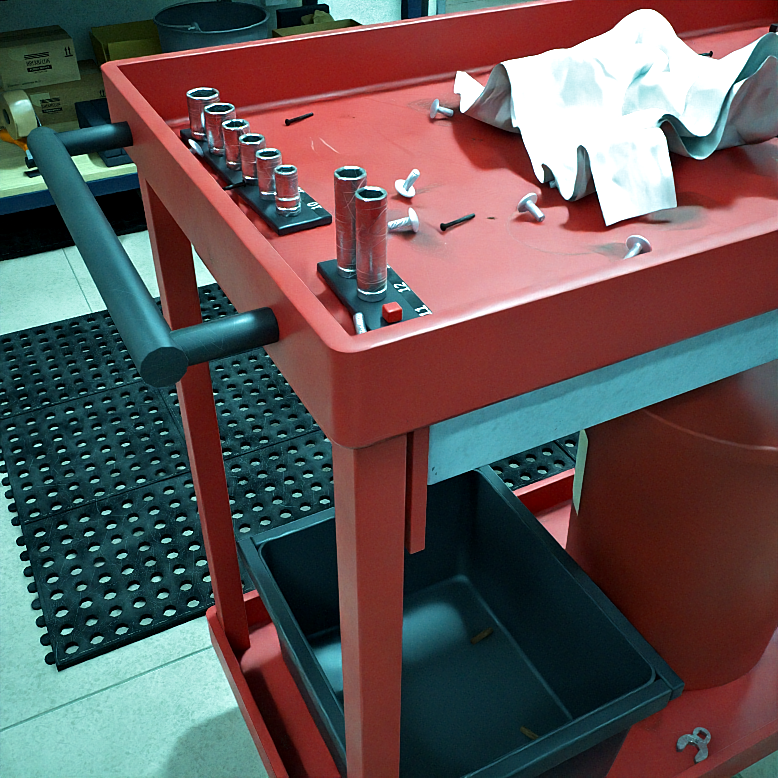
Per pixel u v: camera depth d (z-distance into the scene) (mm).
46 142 608
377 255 480
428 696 1056
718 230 580
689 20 926
